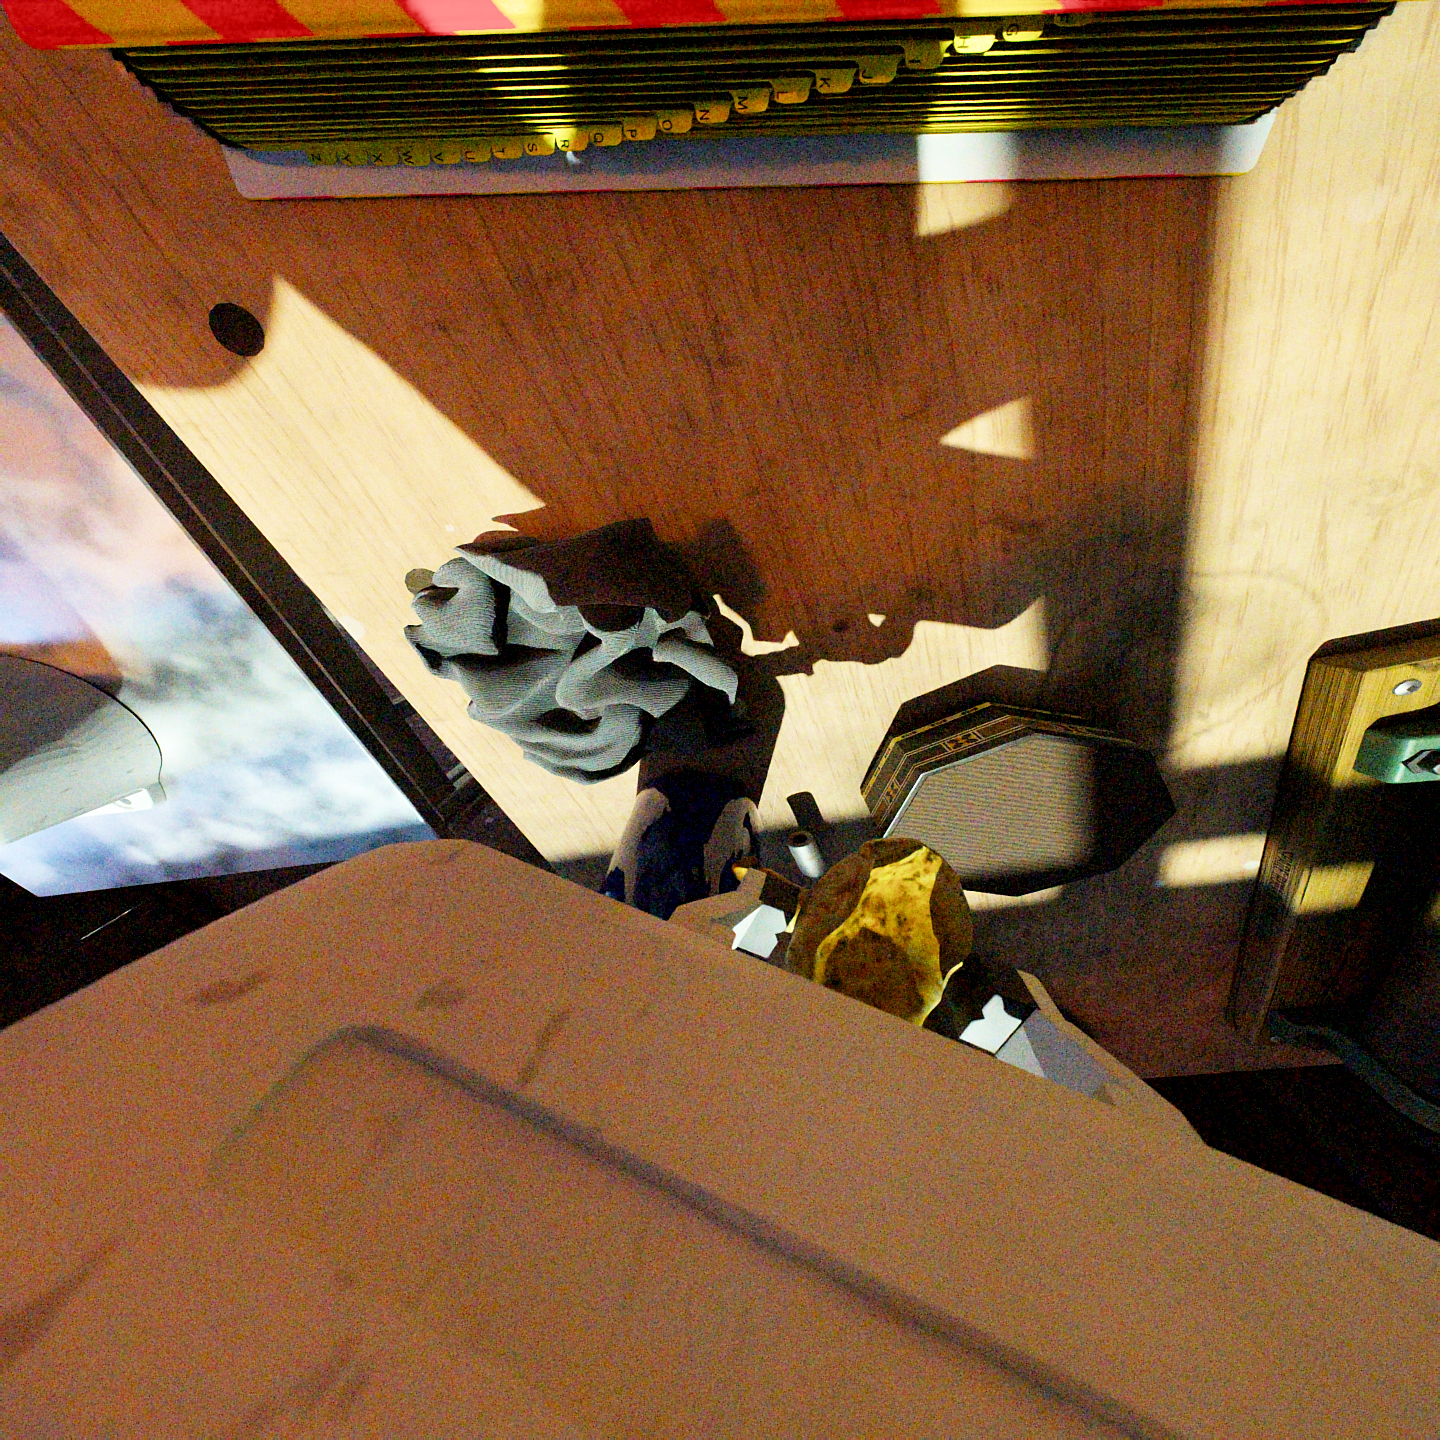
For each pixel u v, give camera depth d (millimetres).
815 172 145
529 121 130
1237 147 139
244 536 297
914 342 168
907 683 238
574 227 155
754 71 116
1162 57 113
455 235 157
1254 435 179
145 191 154
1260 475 186
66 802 312
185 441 192
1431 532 194
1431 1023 253
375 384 179
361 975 56
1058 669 231
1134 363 169
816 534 202
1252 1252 54
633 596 169
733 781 269
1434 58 131
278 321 170
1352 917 284
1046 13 99
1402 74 133
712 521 201
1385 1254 59
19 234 160
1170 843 290
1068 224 151
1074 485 189
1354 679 209
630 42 111
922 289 160
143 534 265
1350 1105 606
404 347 173
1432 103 136
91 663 310
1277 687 233
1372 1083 305
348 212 155
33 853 412
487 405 182
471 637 206
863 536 202
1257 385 171
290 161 147
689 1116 51
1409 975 258
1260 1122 783
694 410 180
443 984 58
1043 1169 57
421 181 148
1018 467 187
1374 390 171
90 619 294
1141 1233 53
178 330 172
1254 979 337
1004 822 222
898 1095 61
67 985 1408
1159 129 138
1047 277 158
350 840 391
